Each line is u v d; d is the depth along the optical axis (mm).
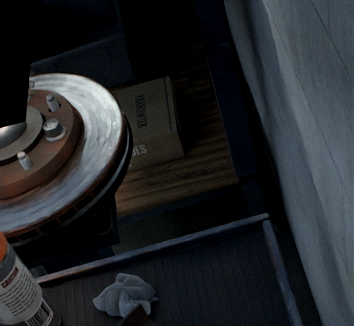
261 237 840
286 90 1142
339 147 800
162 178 1775
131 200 1757
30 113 964
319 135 924
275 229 1874
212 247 850
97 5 2184
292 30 905
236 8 1661
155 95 1829
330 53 702
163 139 1744
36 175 909
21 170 914
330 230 1073
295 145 1229
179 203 1770
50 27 2212
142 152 1772
